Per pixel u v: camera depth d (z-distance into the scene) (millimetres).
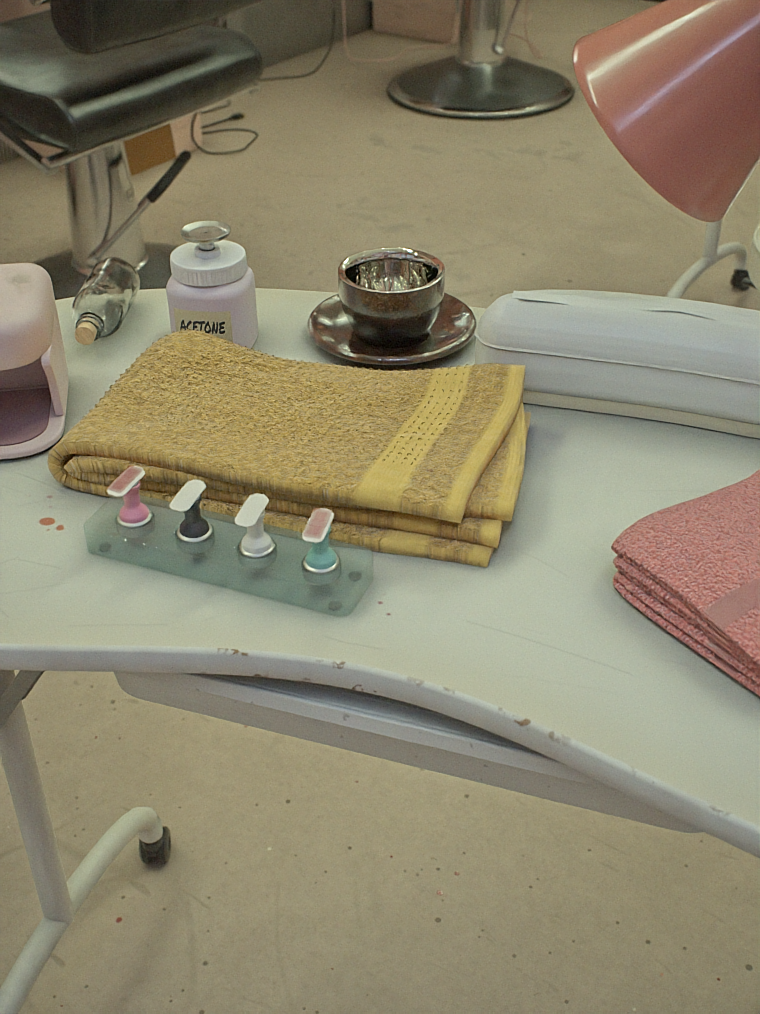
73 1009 1244
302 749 1535
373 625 661
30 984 1129
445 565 703
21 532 734
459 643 648
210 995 1255
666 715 602
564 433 819
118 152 2371
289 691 664
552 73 3807
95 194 2380
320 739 718
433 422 772
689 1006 1239
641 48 730
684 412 819
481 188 3119
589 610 669
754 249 1613
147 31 2017
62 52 2221
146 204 2334
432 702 626
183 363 824
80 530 735
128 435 754
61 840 1422
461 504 692
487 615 666
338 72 3990
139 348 927
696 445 805
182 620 666
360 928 1319
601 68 740
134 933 1317
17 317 769
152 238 2878
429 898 1350
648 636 651
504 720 607
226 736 1555
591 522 736
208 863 1392
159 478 741
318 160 3305
